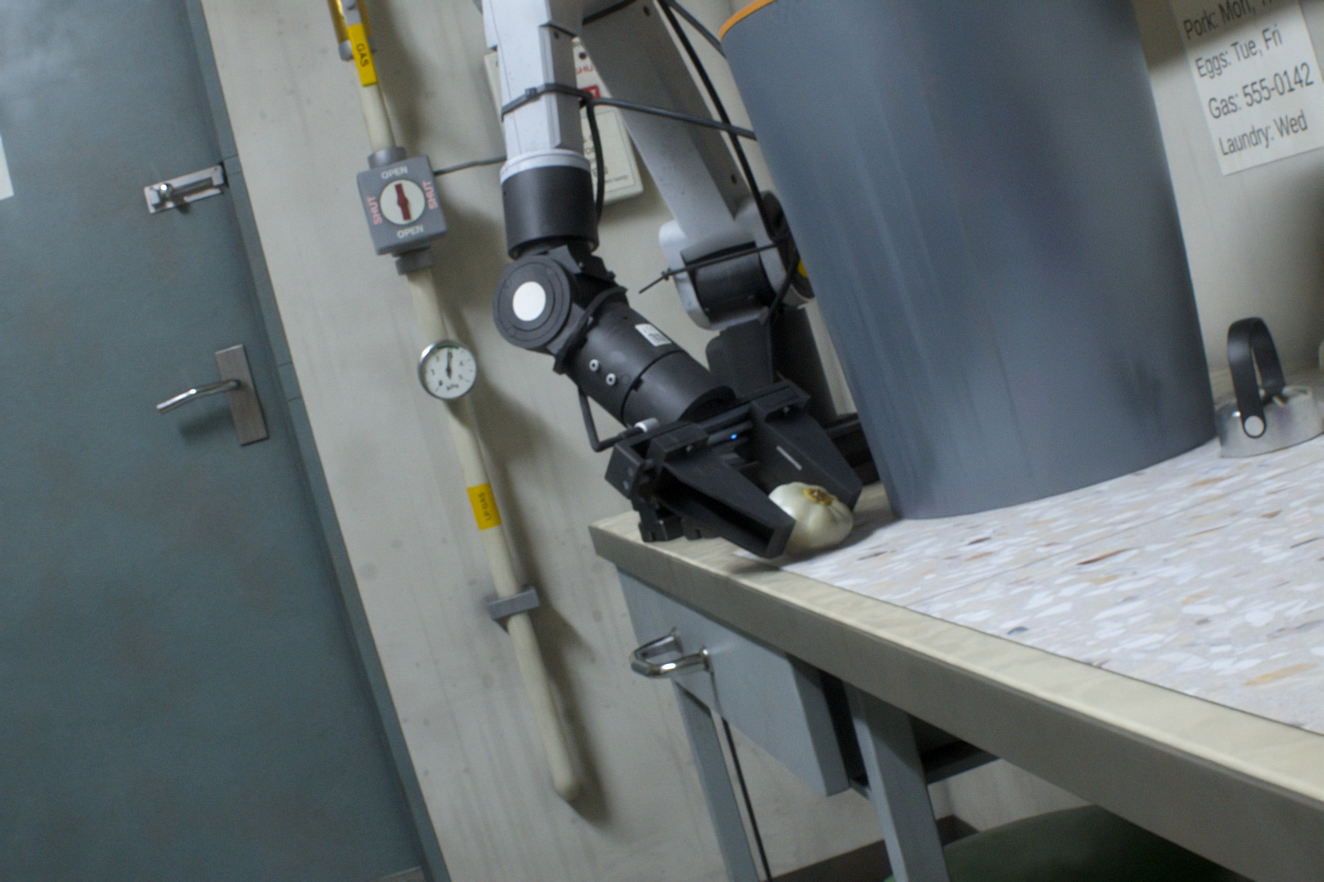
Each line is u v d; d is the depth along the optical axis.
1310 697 0.389
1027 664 0.522
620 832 2.314
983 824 2.263
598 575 2.307
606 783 2.310
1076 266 0.835
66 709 2.247
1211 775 0.371
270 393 2.300
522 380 2.286
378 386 2.250
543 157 0.990
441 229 2.111
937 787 2.399
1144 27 1.230
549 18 1.009
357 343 2.245
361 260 2.245
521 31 1.021
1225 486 0.725
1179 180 1.254
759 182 2.345
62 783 2.245
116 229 2.258
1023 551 0.720
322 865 2.315
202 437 2.283
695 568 1.001
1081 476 0.849
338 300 2.240
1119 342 0.844
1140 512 0.727
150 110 2.264
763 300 1.178
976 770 2.230
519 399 2.286
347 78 2.239
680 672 1.102
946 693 0.568
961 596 0.662
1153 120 0.878
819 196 0.886
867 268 0.875
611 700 2.311
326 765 2.317
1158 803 0.407
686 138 1.136
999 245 0.834
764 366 1.176
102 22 2.249
